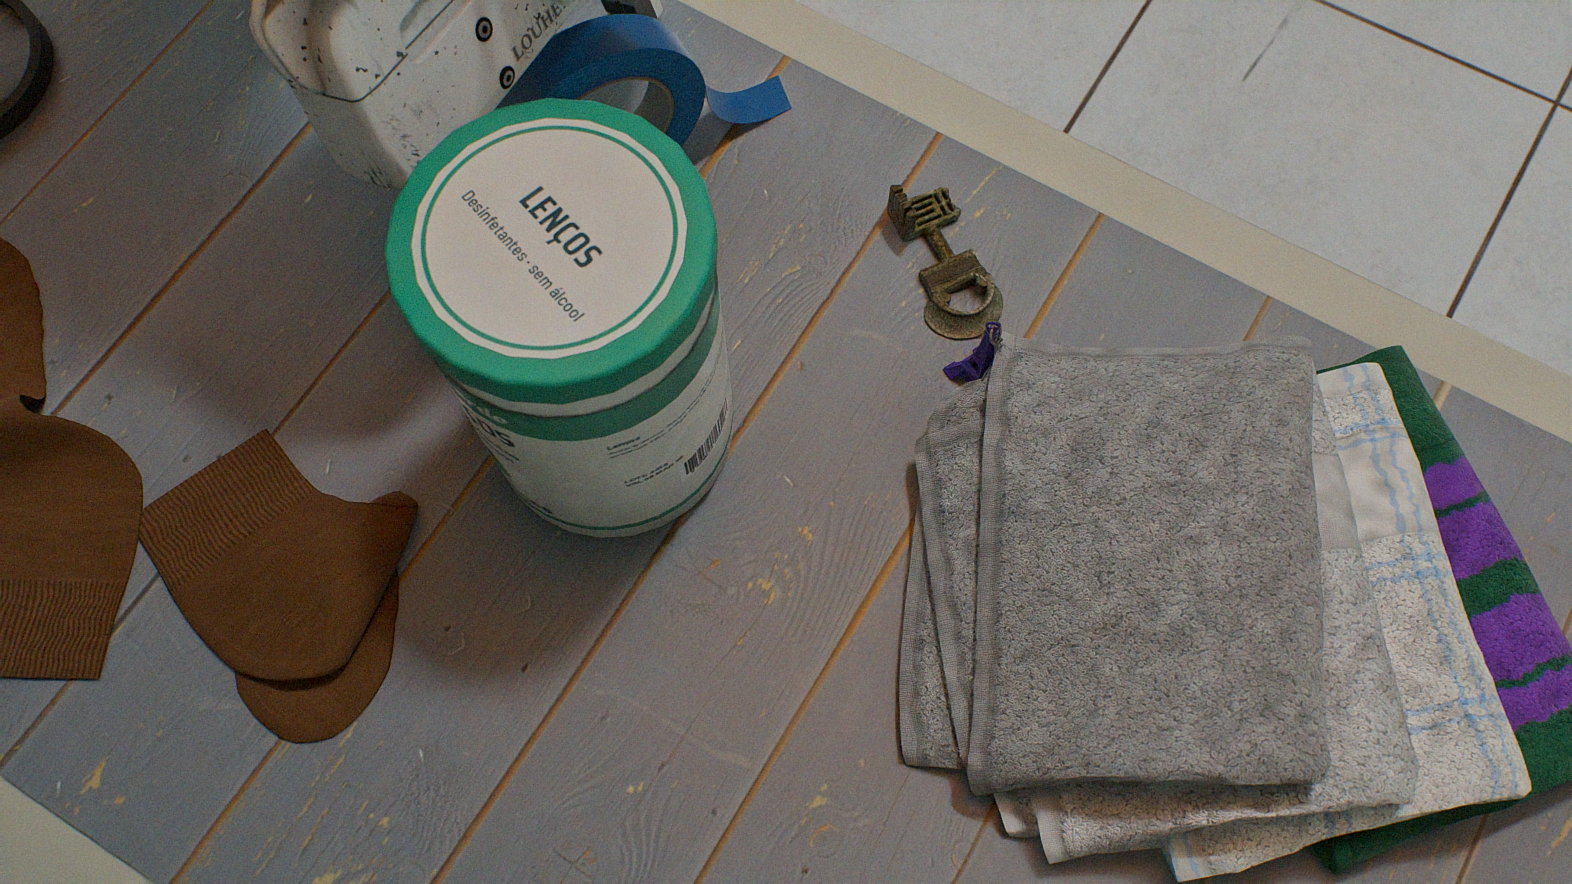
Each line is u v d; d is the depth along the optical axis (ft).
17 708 1.765
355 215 2.026
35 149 2.072
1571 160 5.013
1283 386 1.685
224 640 1.781
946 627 1.735
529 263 1.396
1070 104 5.128
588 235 1.408
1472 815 1.624
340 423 1.905
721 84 2.106
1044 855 1.684
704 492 1.843
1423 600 1.673
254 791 1.723
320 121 1.521
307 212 2.029
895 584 1.812
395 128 1.501
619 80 1.805
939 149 2.059
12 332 1.951
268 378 1.931
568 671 1.774
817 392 1.915
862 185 2.037
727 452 1.860
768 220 2.017
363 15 1.423
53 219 2.028
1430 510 1.729
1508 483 1.856
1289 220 4.936
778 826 1.700
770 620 1.796
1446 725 1.612
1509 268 4.855
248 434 1.900
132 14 2.162
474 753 1.737
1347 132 5.069
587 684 1.767
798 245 2.001
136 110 2.097
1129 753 1.556
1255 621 1.572
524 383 1.350
